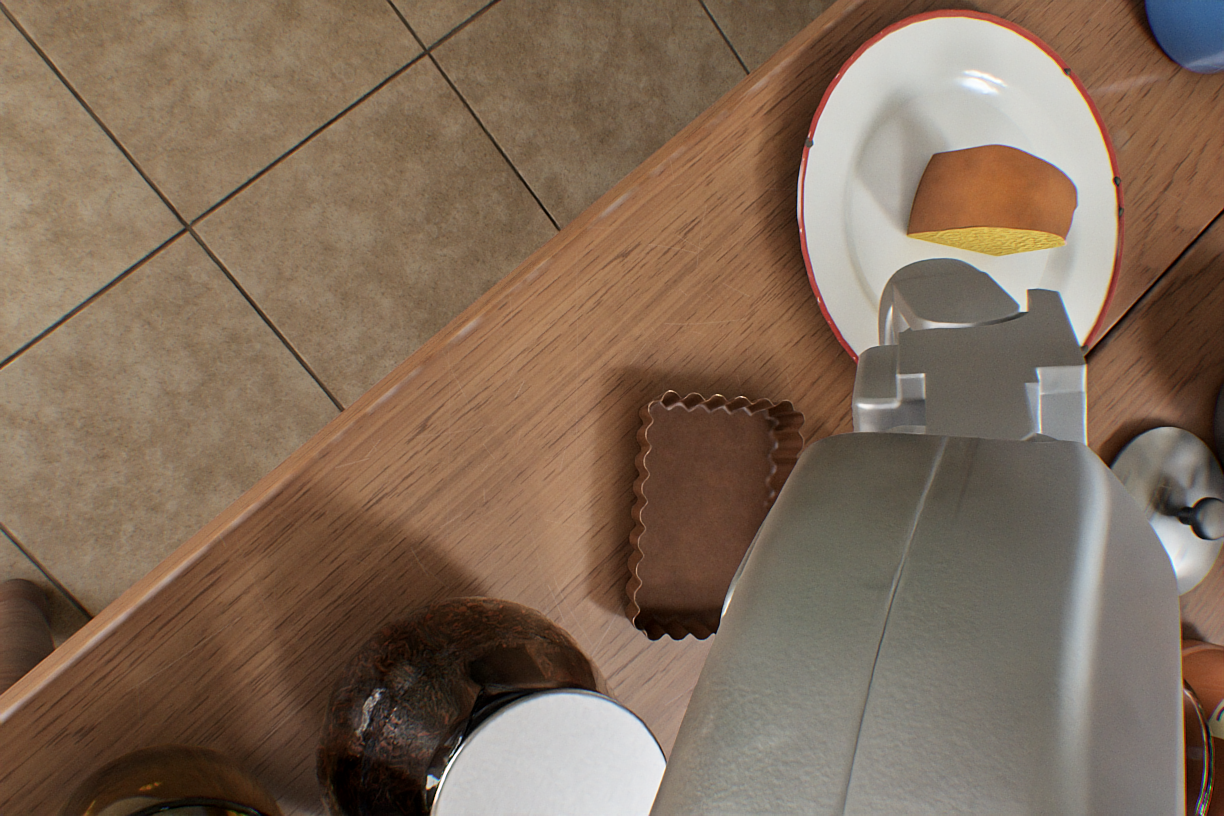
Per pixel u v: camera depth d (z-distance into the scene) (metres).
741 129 0.560
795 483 0.123
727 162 0.558
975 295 0.180
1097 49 0.647
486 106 1.317
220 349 1.210
